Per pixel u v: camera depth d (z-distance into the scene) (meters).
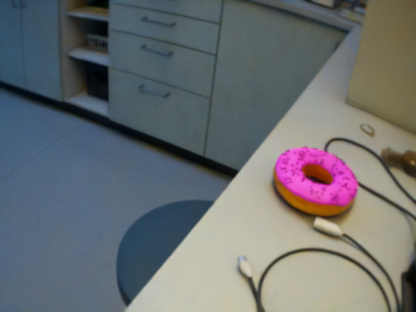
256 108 1.599
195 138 1.848
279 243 0.410
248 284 0.369
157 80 1.772
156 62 1.718
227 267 0.382
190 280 0.368
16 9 1.953
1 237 1.543
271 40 1.398
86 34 2.079
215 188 1.881
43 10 1.862
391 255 0.406
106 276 1.459
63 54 1.998
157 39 1.659
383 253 0.408
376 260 0.395
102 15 1.791
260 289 0.356
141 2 1.573
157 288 0.358
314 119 0.615
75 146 2.046
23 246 1.522
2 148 1.996
